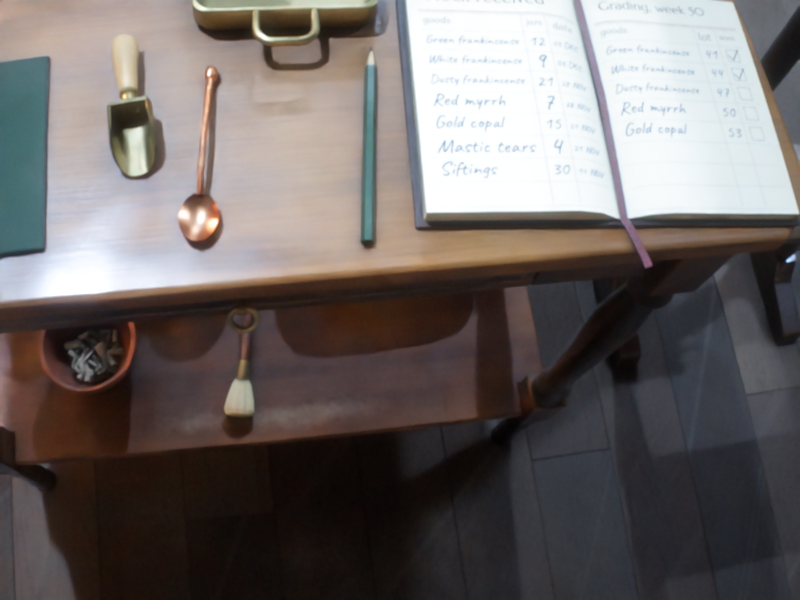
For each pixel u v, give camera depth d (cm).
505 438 115.2
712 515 118.9
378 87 50.7
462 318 104.2
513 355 102.9
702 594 114.0
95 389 90.0
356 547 112.7
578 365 83.1
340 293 56.9
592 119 50.5
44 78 48.4
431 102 49.0
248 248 45.7
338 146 48.8
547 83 50.3
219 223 46.2
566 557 114.7
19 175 45.7
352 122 49.5
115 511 111.1
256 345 100.3
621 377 126.1
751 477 121.7
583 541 115.8
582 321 129.1
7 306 43.2
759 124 51.4
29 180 45.6
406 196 47.9
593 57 52.7
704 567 115.7
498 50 51.0
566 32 52.5
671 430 123.5
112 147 46.0
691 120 50.9
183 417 96.0
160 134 48.0
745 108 51.8
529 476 118.9
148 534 110.4
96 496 111.8
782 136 52.7
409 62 51.3
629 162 49.6
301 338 101.2
